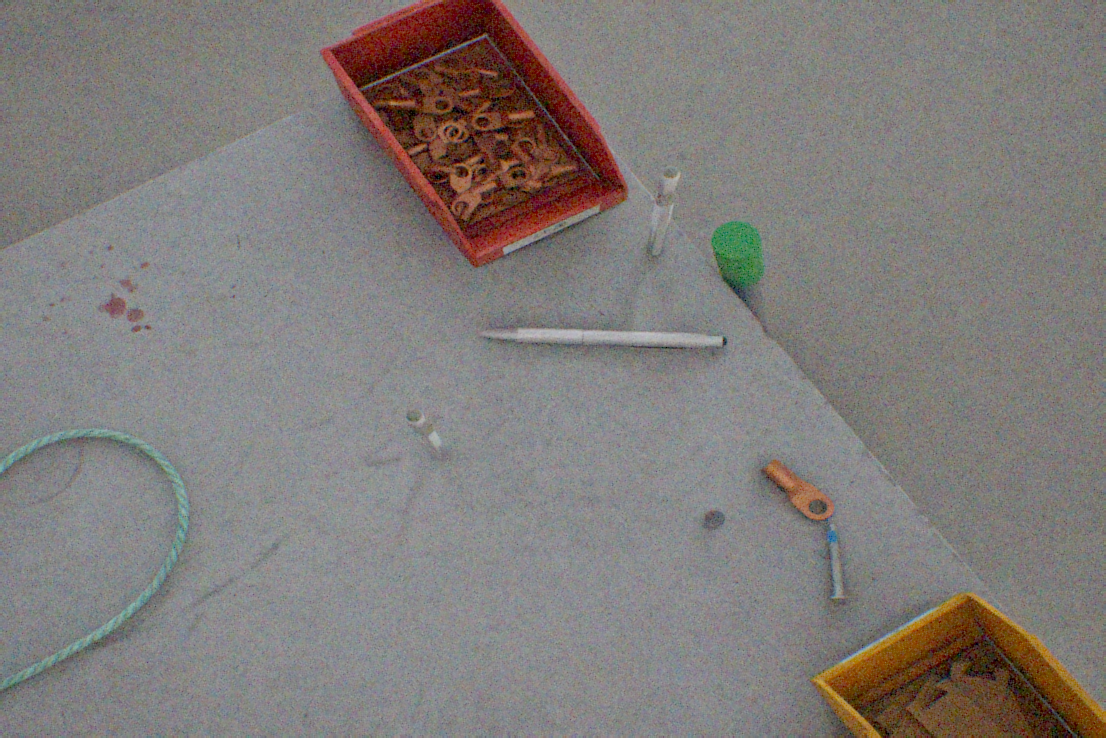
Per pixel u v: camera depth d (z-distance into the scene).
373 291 0.893
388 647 0.844
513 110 0.912
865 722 0.762
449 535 0.859
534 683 0.839
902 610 0.848
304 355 0.884
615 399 0.877
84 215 0.904
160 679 0.840
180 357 0.883
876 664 0.816
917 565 0.854
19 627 0.847
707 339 0.876
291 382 0.880
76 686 0.839
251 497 0.864
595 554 0.856
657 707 0.836
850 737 0.832
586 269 0.896
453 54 0.925
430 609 0.849
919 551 0.856
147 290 0.893
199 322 0.888
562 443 0.871
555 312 0.890
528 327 0.888
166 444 0.871
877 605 0.849
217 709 0.836
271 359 0.883
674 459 0.869
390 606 0.849
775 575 0.853
